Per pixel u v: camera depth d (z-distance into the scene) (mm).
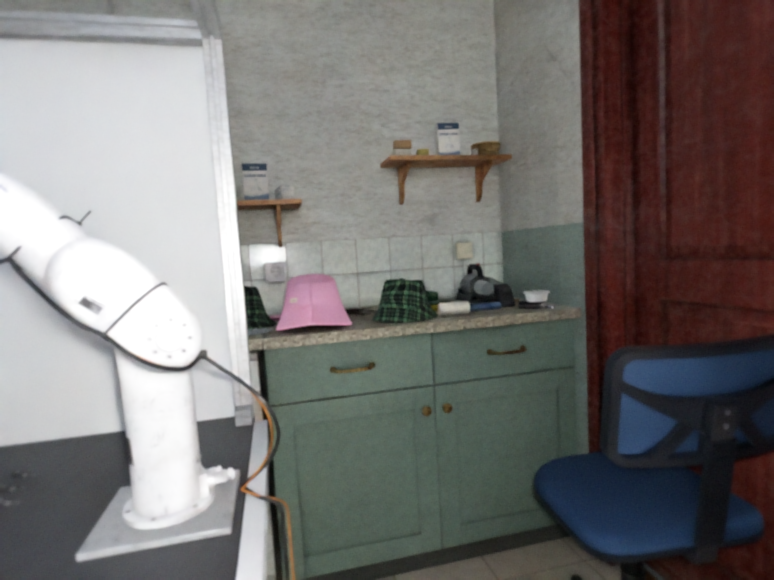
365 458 1613
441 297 2235
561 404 1771
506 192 2218
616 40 1551
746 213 1241
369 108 2099
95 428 1091
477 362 1678
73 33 992
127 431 682
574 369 1774
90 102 1042
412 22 2118
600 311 1646
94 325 571
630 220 1603
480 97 2220
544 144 1892
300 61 2017
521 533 1827
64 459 956
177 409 687
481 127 2232
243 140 1986
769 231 1188
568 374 1769
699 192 1370
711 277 1348
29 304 1043
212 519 682
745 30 1207
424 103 2156
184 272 1111
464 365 1667
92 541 645
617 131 1576
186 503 699
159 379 684
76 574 593
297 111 2029
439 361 1643
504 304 1852
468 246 2223
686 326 1448
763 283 1207
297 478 1562
